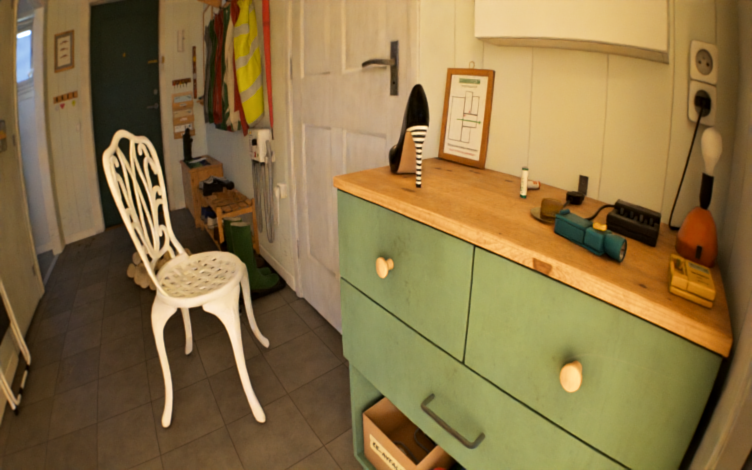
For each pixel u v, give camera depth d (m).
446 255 0.569
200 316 1.811
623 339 0.350
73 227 2.700
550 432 0.452
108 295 1.900
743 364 0.195
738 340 0.243
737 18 0.340
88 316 1.655
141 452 0.982
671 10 0.457
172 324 1.715
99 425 1.018
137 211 3.302
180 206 3.619
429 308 0.622
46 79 2.124
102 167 2.901
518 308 0.473
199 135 3.624
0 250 1.099
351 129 1.375
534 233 0.490
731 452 0.186
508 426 0.516
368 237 0.732
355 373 0.943
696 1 0.406
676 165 0.521
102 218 2.967
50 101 2.245
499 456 0.539
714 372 0.251
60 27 2.131
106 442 0.963
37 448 0.783
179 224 3.156
